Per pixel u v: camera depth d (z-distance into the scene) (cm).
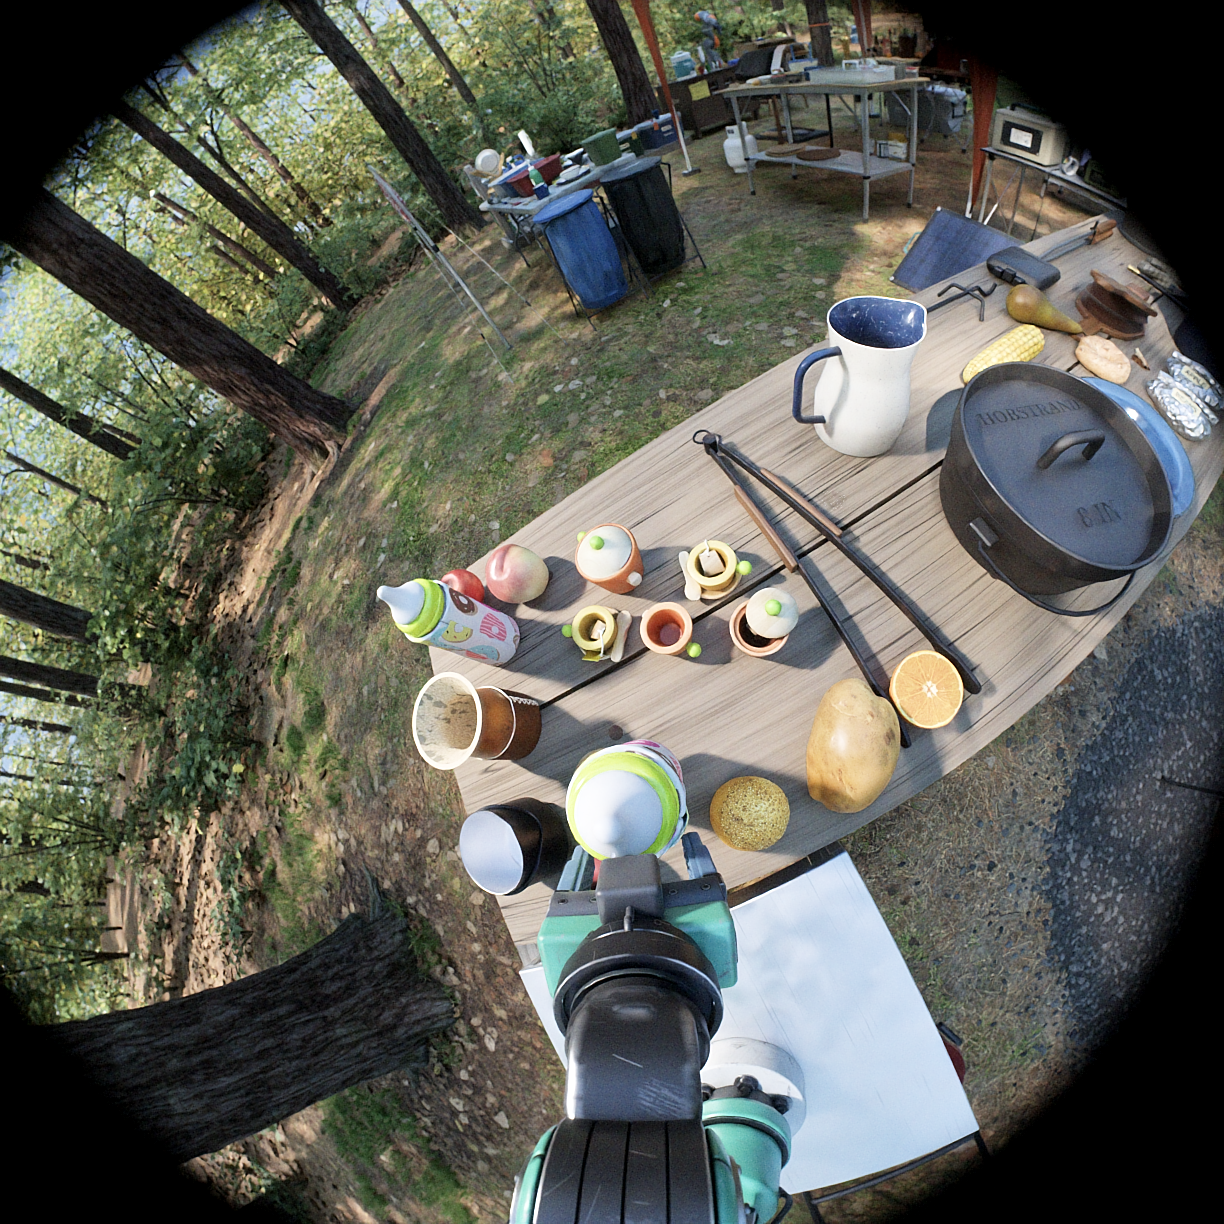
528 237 314.1
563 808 40.1
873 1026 20.2
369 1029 80.6
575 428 172.5
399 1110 91.7
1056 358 24.9
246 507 438.3
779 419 43.1
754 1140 13.5
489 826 38.8
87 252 84.5
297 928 153.2
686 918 11.3
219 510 405.9
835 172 162.4
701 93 231.9
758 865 29.7
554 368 199.2
